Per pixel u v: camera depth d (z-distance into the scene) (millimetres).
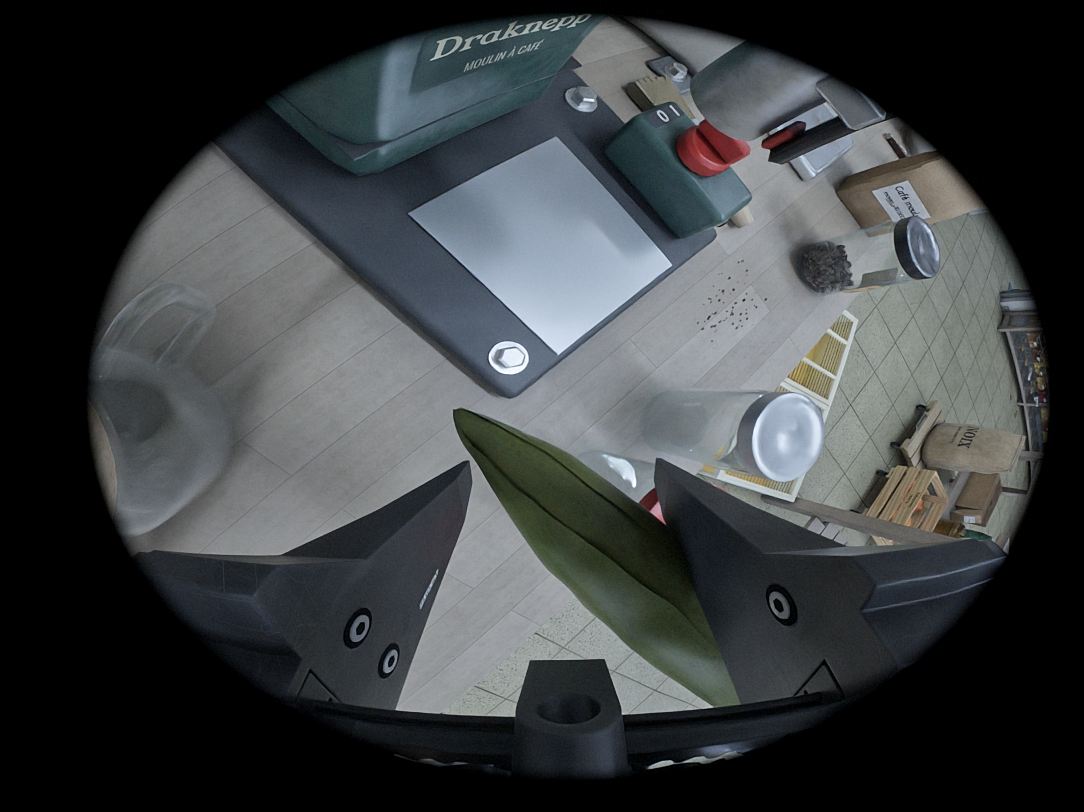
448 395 284
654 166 274
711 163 255
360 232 235
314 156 220
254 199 226
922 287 2209
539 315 282
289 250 238
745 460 253
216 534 228
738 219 366
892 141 505
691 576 98
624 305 312
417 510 87
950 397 2425
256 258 230
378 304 262
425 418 278
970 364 2562
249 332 232
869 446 2020
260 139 205
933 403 2128
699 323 369
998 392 2878
